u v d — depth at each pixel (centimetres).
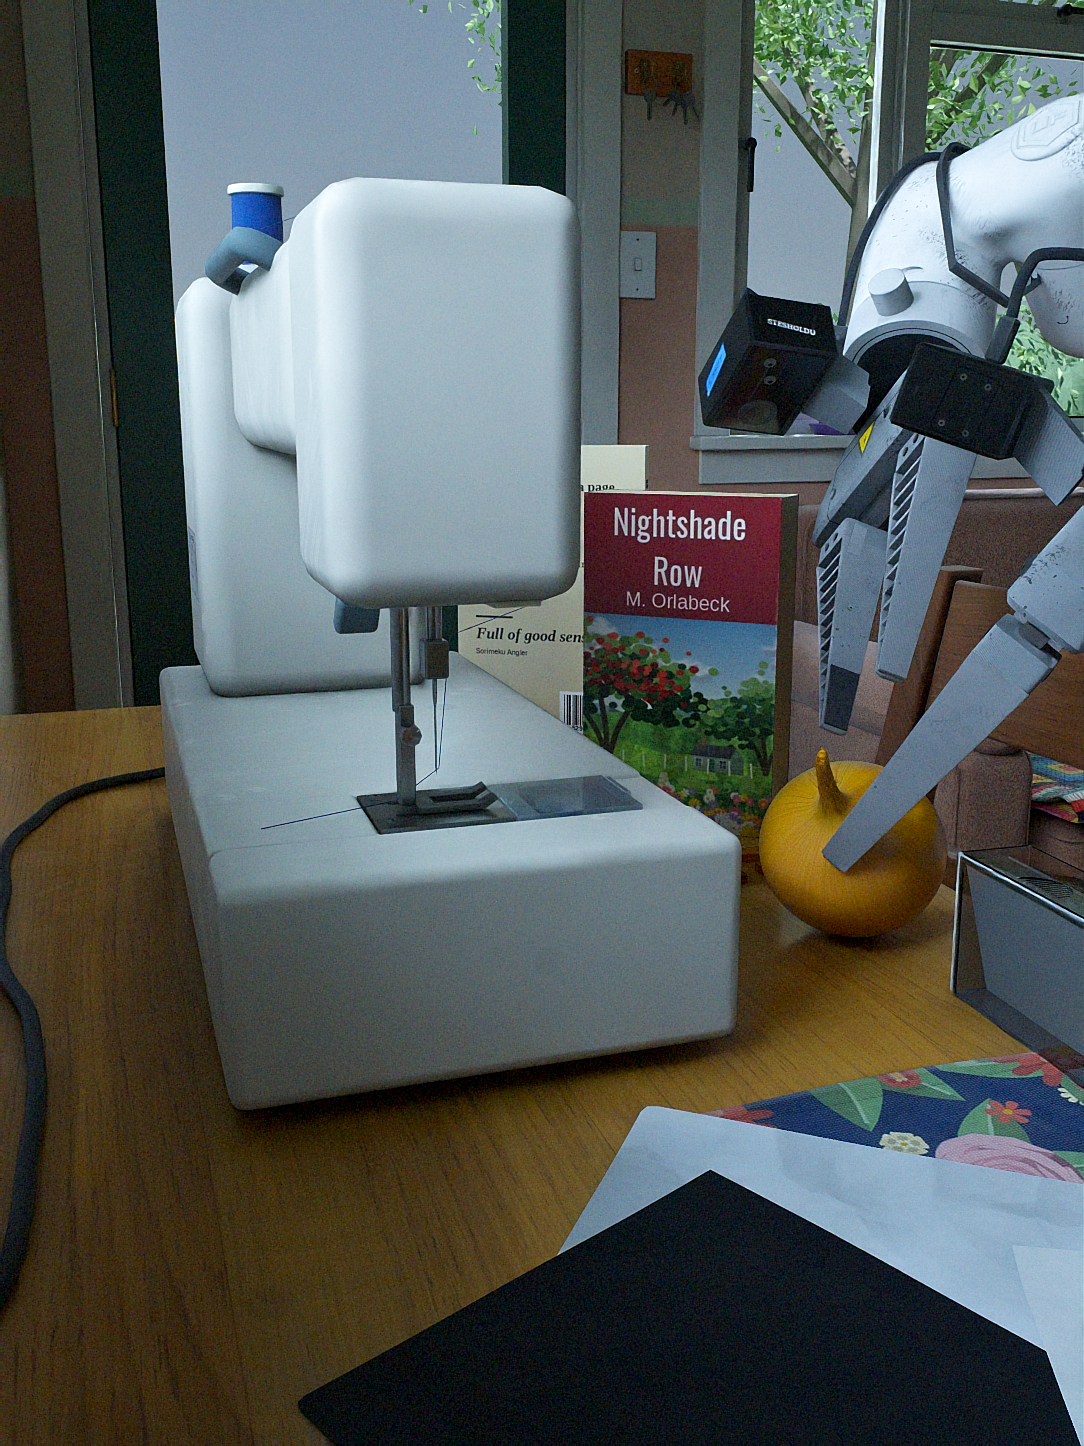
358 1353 34.0
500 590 45.3
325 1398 32.4
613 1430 31.2
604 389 243.2
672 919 47.1
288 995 43.3
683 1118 44.9
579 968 46.4
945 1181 41.3
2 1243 38.5
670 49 236.0
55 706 226.7
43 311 213.9
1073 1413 31.6
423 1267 37.4
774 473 257.2
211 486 67.6
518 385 43.8
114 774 88.1
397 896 43.8
